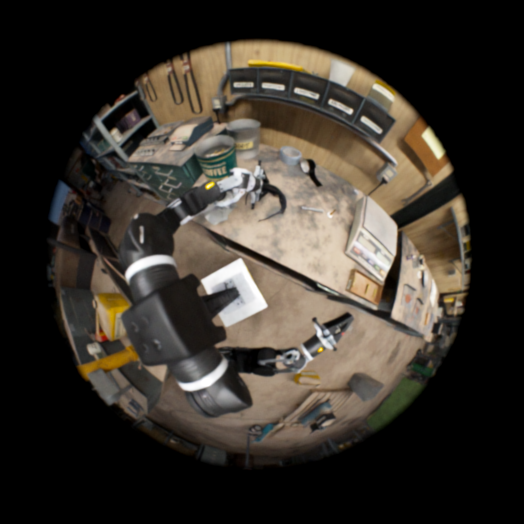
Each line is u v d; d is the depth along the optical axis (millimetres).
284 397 1040
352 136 307
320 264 469
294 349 293
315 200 521
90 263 636
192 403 97
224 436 706
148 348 102
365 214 419
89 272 626
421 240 416
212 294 368
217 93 278
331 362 1146
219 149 463
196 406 95
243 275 881
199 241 1408
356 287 449
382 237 401
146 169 548
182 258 1369
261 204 510
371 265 432
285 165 558
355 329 1227
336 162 489
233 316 828
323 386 1061
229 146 441
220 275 878
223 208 489
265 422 893
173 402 900
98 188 1538
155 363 99
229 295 548
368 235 418
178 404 901
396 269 883
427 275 428
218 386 124
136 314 110
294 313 1280
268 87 196
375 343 1161
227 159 404
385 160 290
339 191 538
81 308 338
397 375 874
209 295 341
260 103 333
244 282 862
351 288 448
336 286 454
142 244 153
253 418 922
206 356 148
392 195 409
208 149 438
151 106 279
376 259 423
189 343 122
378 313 1072
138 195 1502
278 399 1032
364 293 443
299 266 467
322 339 272
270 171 547
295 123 391
